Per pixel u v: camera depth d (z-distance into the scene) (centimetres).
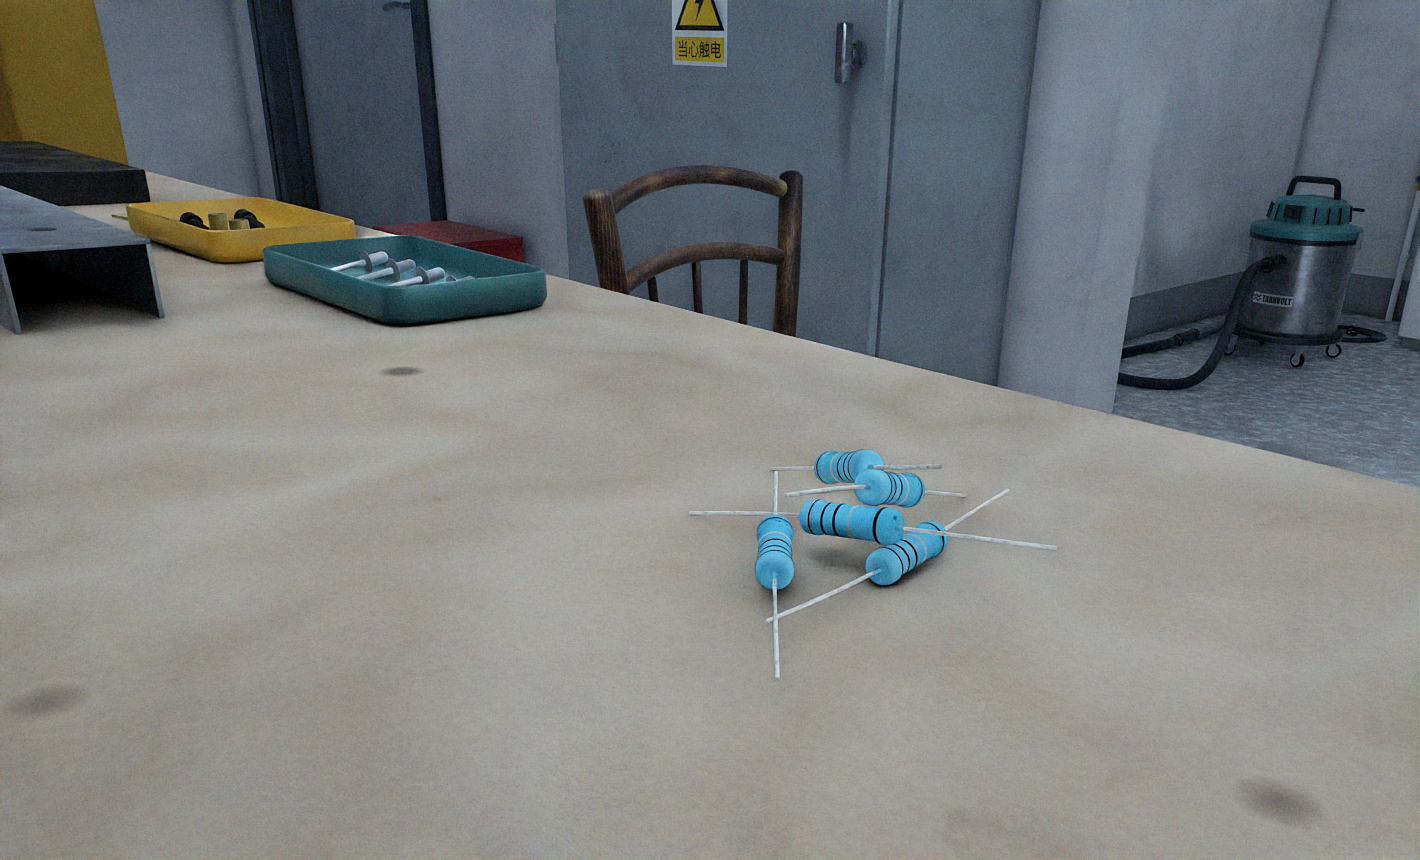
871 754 18.6
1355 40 461.1
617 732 19.0
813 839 16.6
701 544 26.4
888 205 155.8
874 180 153.7
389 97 313.3
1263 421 339.5
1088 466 32.2
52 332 43.0
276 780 17.6
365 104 323.3
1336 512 29.3
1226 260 470.1
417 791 17.4
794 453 32.7
